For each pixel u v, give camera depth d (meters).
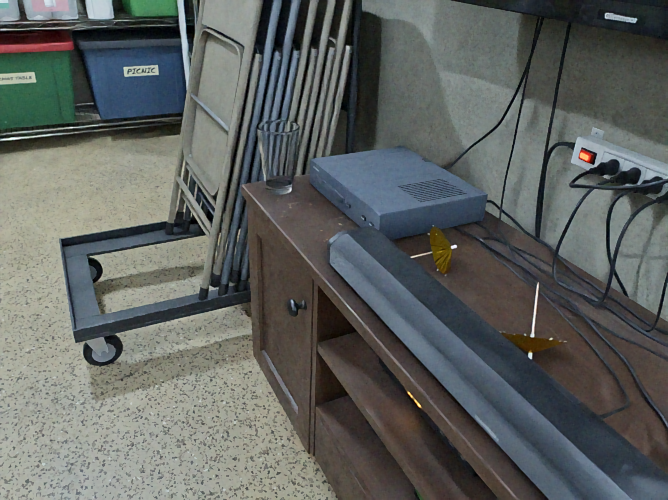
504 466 0.597
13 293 1.790
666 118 0.866
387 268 0.823
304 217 1.103
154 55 2.894
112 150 2.959
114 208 2.354
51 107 2.808
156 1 2.794
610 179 0.869
